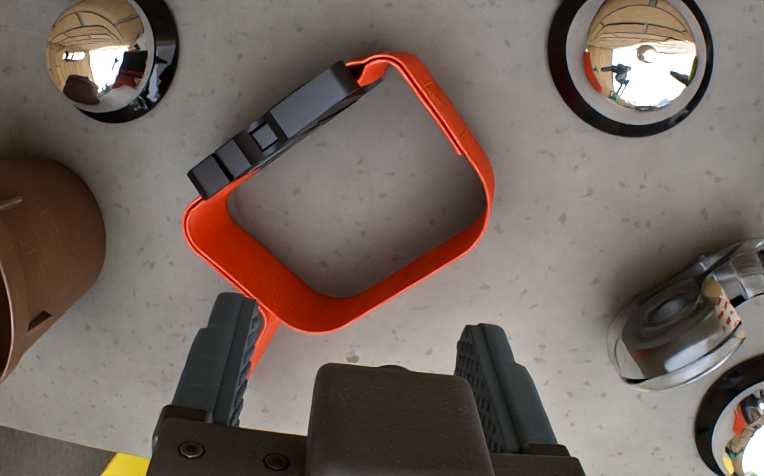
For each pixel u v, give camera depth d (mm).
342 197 385
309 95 308
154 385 439
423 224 381
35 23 393
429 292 389
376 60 308
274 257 398
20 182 350
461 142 318
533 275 377
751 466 339
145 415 446
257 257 384
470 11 349
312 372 415
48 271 343
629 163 353
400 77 364
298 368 416
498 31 349
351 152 378
